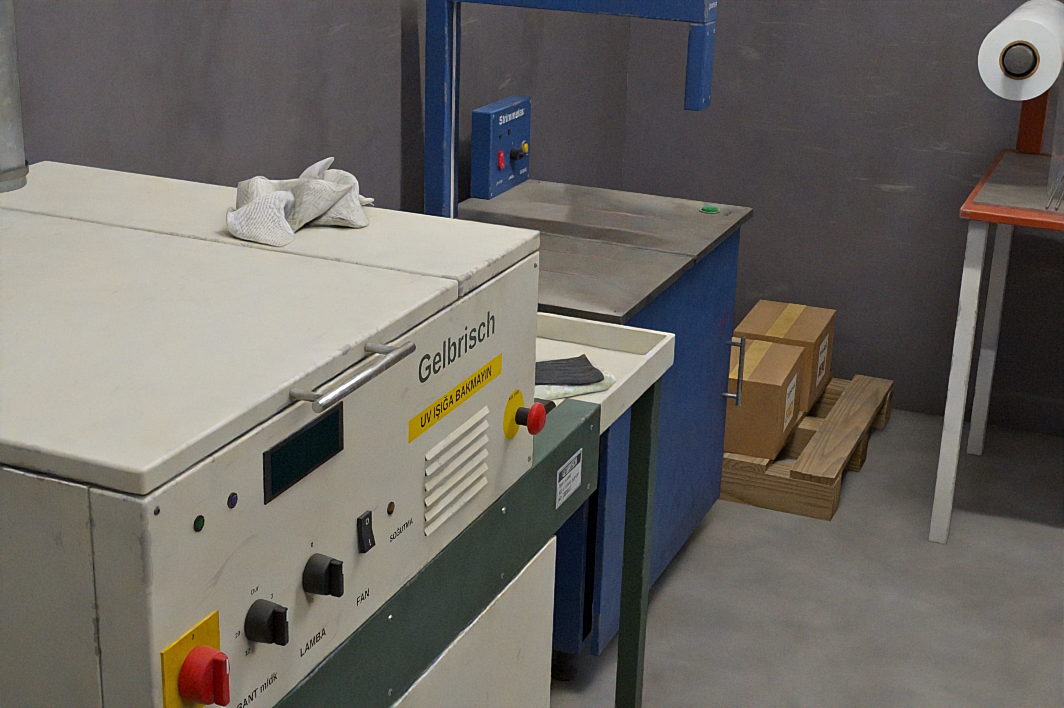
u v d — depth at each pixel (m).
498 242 1.874
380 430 1.608
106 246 1.807
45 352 1.475
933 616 3.497
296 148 3.005
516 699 2.117
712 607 3.504
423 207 3.552
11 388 1.387
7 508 1.302
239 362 1.466
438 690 1.860
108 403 1.361
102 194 2.027
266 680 1.470
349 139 3.189
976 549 3.815
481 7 3.668
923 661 3.314
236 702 1.425
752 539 3.827
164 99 2.595
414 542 1.730
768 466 3.992
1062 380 4.450
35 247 1.795
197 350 1.493
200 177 2.726
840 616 3.484
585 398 2.545
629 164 4.764
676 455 3.422
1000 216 3.512
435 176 3.379
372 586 1.649
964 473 4.240
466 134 3.702
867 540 3.842
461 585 1.875
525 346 1.943
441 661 1.855
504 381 1.898
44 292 1.642
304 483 1.478
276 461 1.418
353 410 1.546
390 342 1.606
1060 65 3.521
